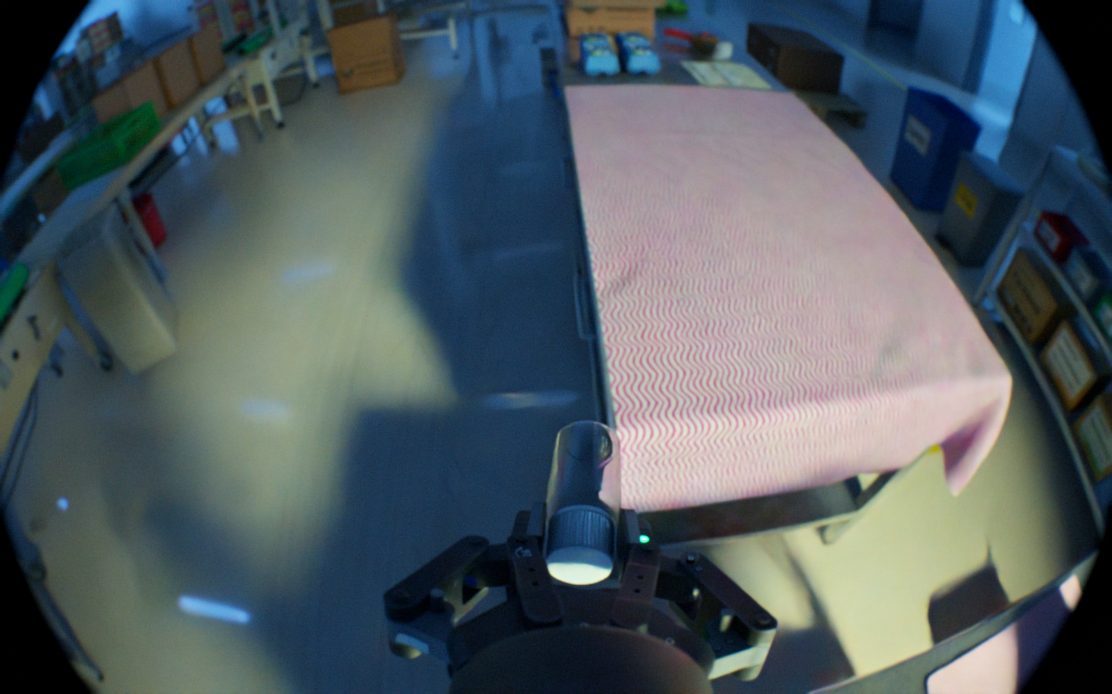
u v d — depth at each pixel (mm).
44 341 1310
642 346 714
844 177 1016
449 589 169
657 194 959
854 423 647
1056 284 1353
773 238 864
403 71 3784
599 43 1461
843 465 749
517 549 193
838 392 640
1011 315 1595
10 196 1724
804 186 983
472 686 101
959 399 635
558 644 106
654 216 911
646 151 1075
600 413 1311
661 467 689
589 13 1652
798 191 969
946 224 2077
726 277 800
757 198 949
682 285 791
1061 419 1244
